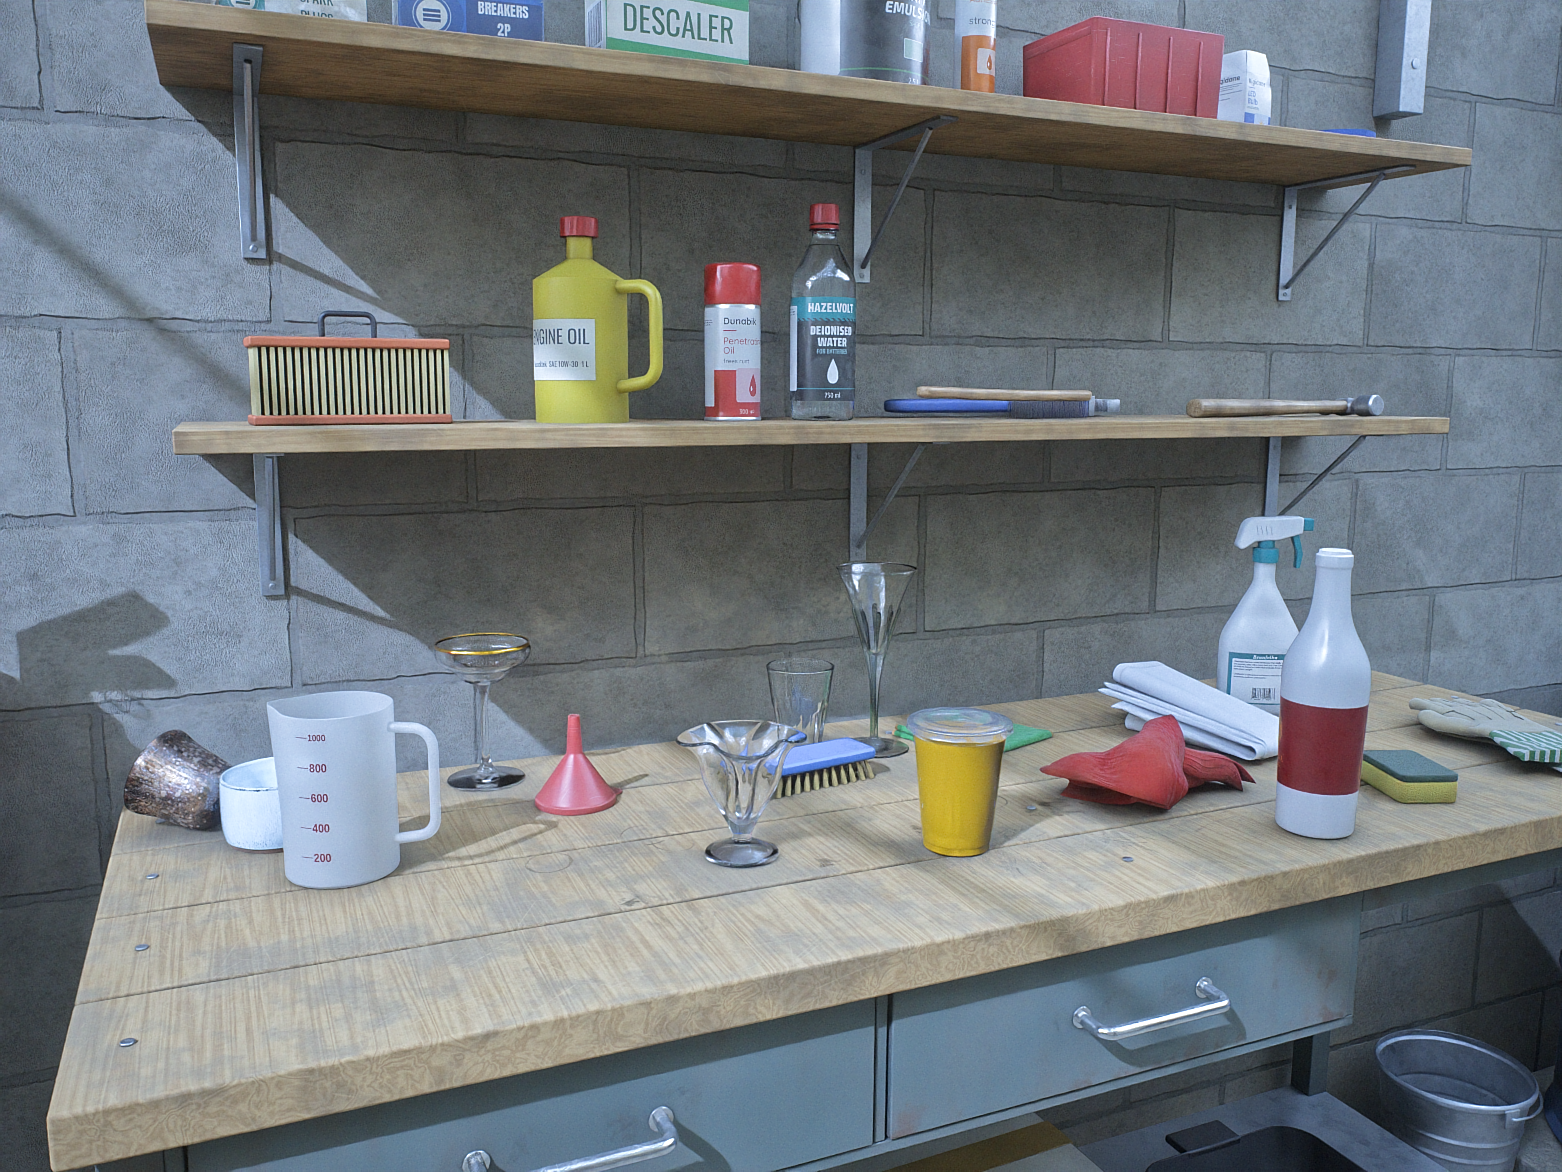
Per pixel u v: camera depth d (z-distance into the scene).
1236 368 1.864
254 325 1.319
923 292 1.634
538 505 1.468
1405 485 2.041
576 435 1.231
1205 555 1.890
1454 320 2.034
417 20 1.198
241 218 1.295
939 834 1.172
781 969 0.949
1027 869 1.146
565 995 0.906
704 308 1.517
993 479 1.718
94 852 1.327
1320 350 1.926
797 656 1.634
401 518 1.407
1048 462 1.751
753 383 1.407
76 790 1.312
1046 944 1.046
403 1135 0.871
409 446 1.169
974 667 1.749
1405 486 2.041
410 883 1.107
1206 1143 1.774
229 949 0.976
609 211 1.454
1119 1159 1.882
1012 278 1.685
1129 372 1.785
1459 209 2.004
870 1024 1.017
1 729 1.276
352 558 1.392
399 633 1.424
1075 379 1.750
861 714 1.685
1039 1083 1.099
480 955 0.968
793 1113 0.999
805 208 1.551
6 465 1.246
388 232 1.360
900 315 1.625
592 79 1.222
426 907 1.056
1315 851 1.192
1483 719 1.545
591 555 1.503
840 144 1.549
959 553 1.712
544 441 1.219
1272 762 1.474
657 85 1.246
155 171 1.262
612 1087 0.931
